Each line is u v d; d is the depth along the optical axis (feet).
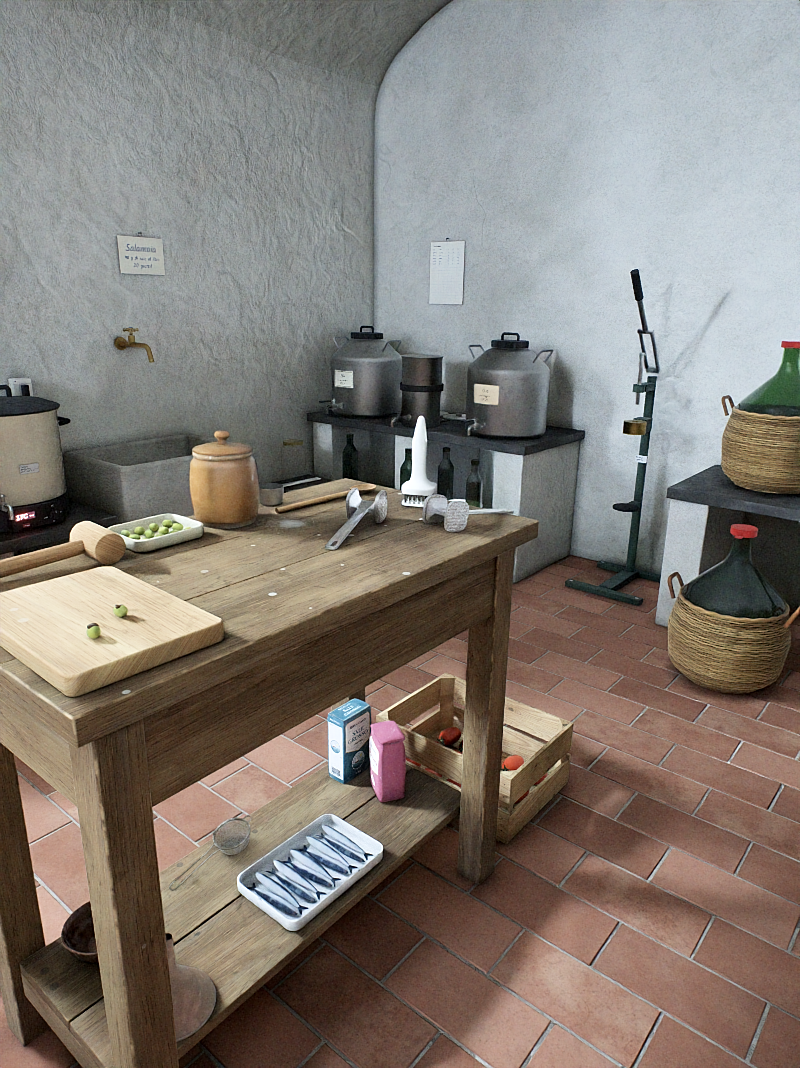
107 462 8.854
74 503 8.906
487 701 4.708
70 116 8.719
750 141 9.037
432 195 12.058
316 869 4.459
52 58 8.445
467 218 11.745
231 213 10.674
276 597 3.276
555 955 4.603
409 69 11.816
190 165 10.026
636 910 4.957
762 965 4.559
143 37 9.174
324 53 11.066
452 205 11.865
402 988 4.367
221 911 4.187
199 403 10.914
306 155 11.511
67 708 2.371
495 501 10.511
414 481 4.736
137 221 9.613
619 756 6.635
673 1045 4.058
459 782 5.676
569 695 7.651
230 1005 3.642
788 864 5.387
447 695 6.812
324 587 3.399
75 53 8.623
